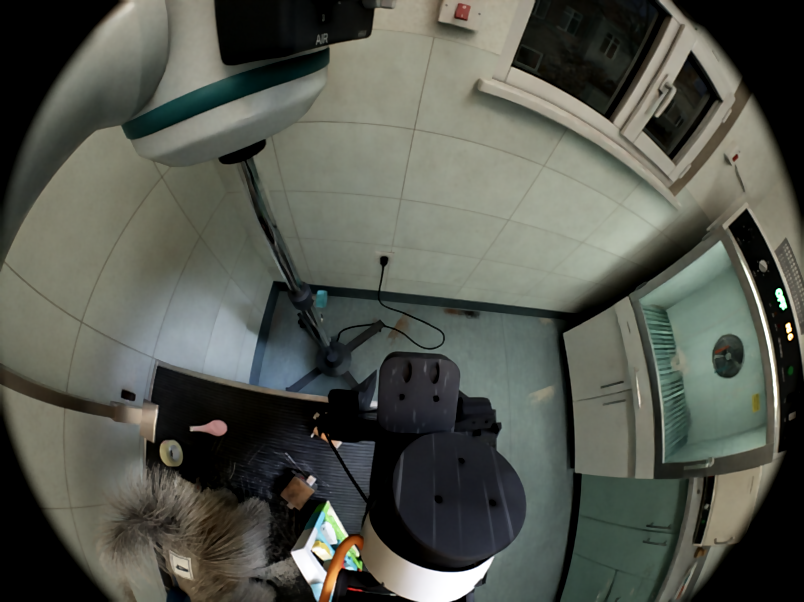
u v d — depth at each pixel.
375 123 0.504
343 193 0.722
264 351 1.177
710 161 0.248
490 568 0.785
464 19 0.231
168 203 0.411
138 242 0.336
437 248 0.966
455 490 0.075
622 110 0.342
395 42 0.310
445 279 1.179
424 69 0.368
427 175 0.651
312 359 1.208
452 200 0.733
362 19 0.104
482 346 1.376
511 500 0.072
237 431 0.358
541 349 1.424
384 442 0.166
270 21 0.050
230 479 0.313
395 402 0.131
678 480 0.371
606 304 1.311
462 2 0.198
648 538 0.343
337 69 0.365
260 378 1.117
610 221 0.688
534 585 0.694
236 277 0.852
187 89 0.069
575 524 0.887
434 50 0.324
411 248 0.975
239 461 0.334
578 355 1.209
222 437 0.346
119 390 0.280
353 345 1.172
